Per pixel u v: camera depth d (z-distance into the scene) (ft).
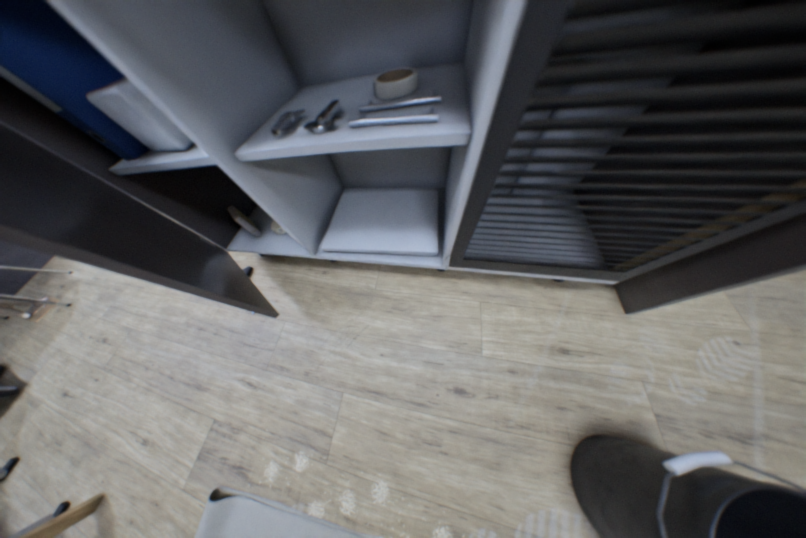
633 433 1.336
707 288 1.136
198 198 2.094
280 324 2.277
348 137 0.943
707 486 0.734
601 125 0.602
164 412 1.961
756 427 1.232
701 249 0.993
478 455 1.431
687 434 1.280
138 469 1.723
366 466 1.504
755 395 1.310
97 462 1.807
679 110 1.121
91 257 0.751
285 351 2.101
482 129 0.698
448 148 1.906
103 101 1.053
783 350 1.402
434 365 1.805
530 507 1.247
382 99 1.137
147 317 2.684
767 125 0.792
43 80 1.012
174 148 1.277
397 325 2.054
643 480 0.899
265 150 1.051
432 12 1.118
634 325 1.677
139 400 2.071
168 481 1.641
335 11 1.177
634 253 1.346
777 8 0.347
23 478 1.831
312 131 1.060
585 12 0.414
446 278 2.233
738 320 1.552
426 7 1.104
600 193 1.679
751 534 0.870
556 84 0.540
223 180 2.340
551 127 0.639
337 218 2.226
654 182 1.244
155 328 2.557
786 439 1.179
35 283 3.698
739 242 0.998
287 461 1.596
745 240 0.975
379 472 1.473
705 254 1.149
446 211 1.912
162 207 1.796
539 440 1.413
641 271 1.285
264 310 1.713
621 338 1.646
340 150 0.982
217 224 2.331
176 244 1.472
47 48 1.009
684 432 1.288
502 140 0.709
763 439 1.199
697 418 1.310
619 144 0.640
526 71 0.523
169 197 1.841
